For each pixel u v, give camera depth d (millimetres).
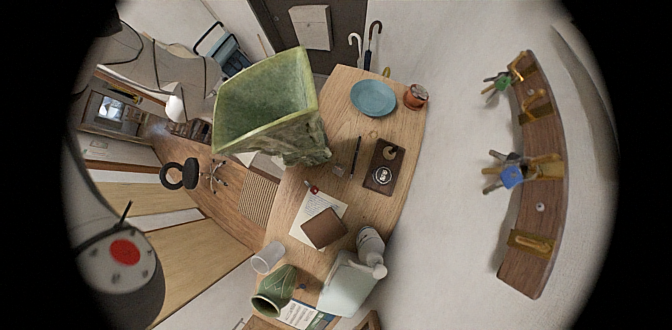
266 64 99
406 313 144
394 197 370
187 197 1310
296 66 111
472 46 152
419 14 352
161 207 762
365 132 389
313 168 387
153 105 960
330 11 565
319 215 357
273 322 338
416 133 382
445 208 202
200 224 1077
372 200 372
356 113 395
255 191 1334
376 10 425
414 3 303
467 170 172
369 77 406
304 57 91
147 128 1765
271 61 98
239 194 1347
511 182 68
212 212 1348
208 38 539
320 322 327
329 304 260
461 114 211
